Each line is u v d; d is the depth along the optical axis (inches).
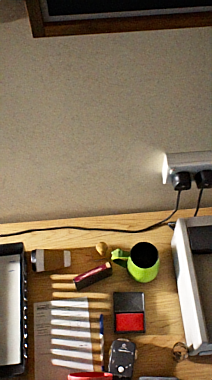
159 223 49.19
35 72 30.75
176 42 29.43
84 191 46.43
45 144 38.40
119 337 42.97
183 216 50.01
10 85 31.67
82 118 35.67
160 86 33.10
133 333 43.15
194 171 41.57
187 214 50.14
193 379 40.85
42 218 51.29
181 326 43.45
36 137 37.40
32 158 40.14
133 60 30.53
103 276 45.46
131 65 30.94
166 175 41.79
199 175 41.45
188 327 40.49
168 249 47.87
